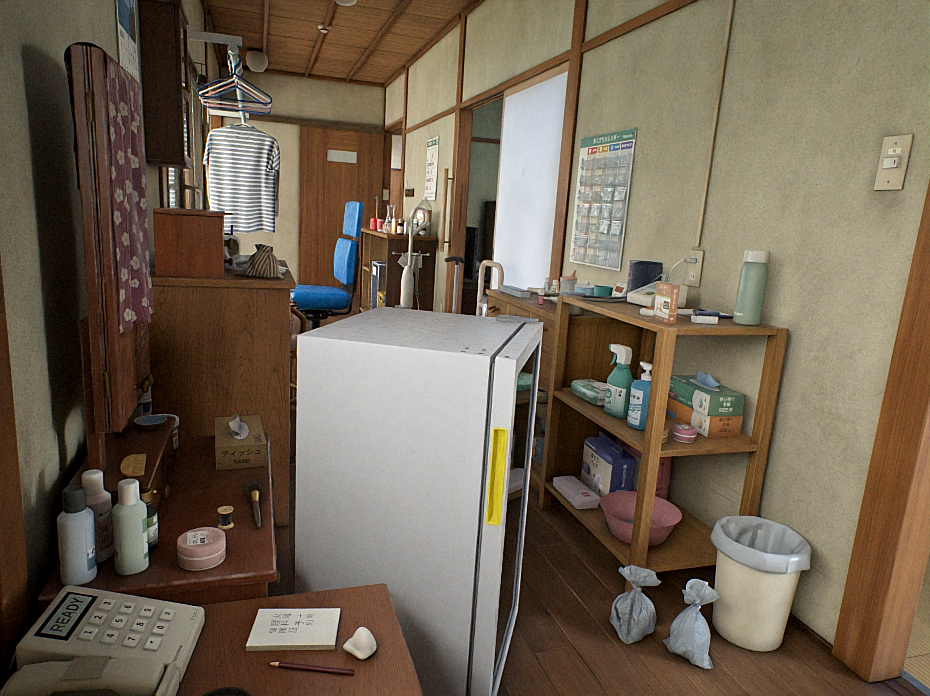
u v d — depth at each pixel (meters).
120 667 0.893
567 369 2.487
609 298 2.348
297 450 1.347
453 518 1.294
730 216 2.143
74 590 1.042
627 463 2.268
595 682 1.593
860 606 1.677
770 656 1.737
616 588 2.007
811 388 1.835
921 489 1.560
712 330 1.795
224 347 2.069
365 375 1.279
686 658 1.705
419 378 1.253
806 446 1.853
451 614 1.337
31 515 1.157
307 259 7.896
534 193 3.669
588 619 1.842
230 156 4.645
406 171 6.765
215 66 6.561
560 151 3.351
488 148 7.089
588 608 1.894
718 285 2.199
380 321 1.516
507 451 1.240
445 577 1.324
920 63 1.539
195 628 1.043
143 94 2.313
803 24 1.862
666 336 1.750
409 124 6.620
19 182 1.108
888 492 1.600
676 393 2.122
